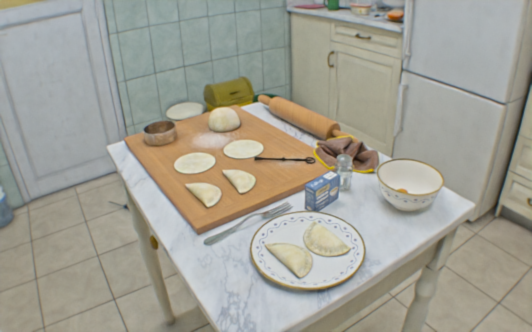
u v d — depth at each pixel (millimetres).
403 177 811
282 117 1141
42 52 1928
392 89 2124
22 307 1481
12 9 1736
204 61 2489
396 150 2150
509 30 1362
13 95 1927
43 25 1870
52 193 2289
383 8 2539
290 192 815
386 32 2018
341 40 2344
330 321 670
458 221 733
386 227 714
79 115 2205
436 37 1680
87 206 2154
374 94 2261
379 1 2453
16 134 2012
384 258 643
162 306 1372
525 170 1669
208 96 2447
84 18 1977
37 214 2092
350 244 665
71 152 2268
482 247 1713
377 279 624
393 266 638
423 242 673
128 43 2158
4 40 1782
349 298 596
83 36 2024
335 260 638
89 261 1749
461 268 1609
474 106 1626
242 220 729
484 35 1466
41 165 2184
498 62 1453
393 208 764
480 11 1442
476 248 1711
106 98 2249
